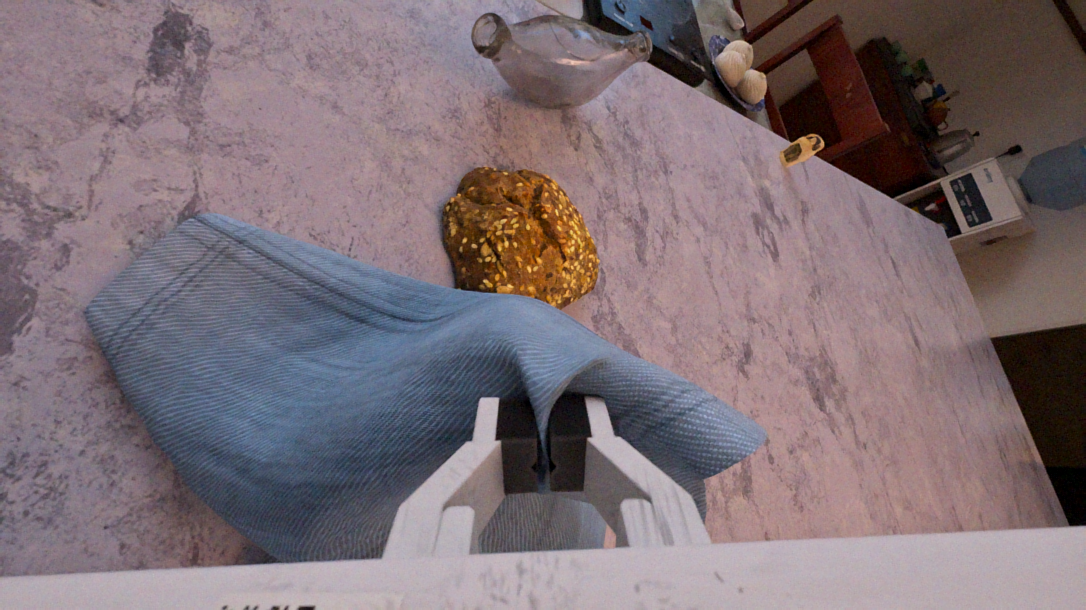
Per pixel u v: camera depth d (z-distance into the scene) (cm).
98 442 14.9
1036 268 185.2
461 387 11.3
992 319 195.9
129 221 17.3
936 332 76.3
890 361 59.5
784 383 41.9
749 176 51.9
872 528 42.9
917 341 68.8
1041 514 78.5
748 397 37.7
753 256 46.3
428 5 30.3
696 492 12.6
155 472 15.5
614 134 38.5
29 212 15.7
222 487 14.5
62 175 16.6
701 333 36.7
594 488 9.0
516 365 10.3
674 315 35.4
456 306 20.2
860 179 209.8
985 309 198.2
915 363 65.0
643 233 36.4
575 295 26.8
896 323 65.7
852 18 199.7
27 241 15.5
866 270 65.4
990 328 196.3
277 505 13.1
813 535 36.9
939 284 87.9
